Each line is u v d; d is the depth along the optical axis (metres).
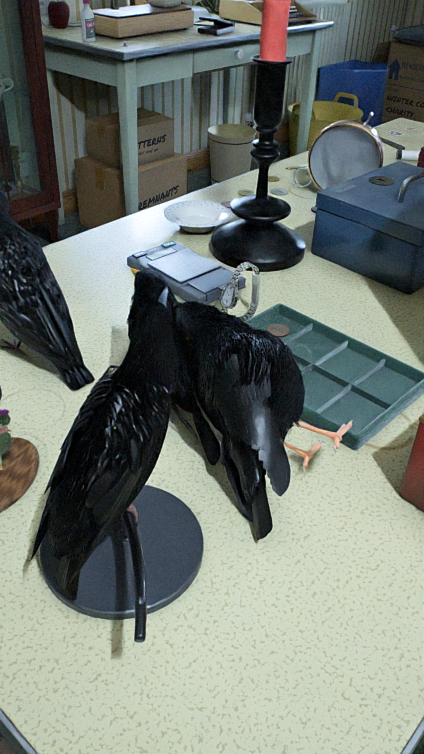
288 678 0.401
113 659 0.407
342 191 0.837
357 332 0.729
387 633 0.428
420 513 0.514
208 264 0.808
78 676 0.397
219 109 3.296
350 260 0.842
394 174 0.901
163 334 0.398
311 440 0.580
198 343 0.520
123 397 0.388
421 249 0.764
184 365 0.552
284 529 0.497
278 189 1.077
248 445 0.485
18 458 0.539
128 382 0.391
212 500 0.518
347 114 3.466
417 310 0.773
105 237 0.907
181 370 0.551
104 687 0.392
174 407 0.558
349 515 0.510
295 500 0.521
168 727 0.374
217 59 2.370
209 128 3.075
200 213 0.965
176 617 0.433
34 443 0.564
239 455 0.492
